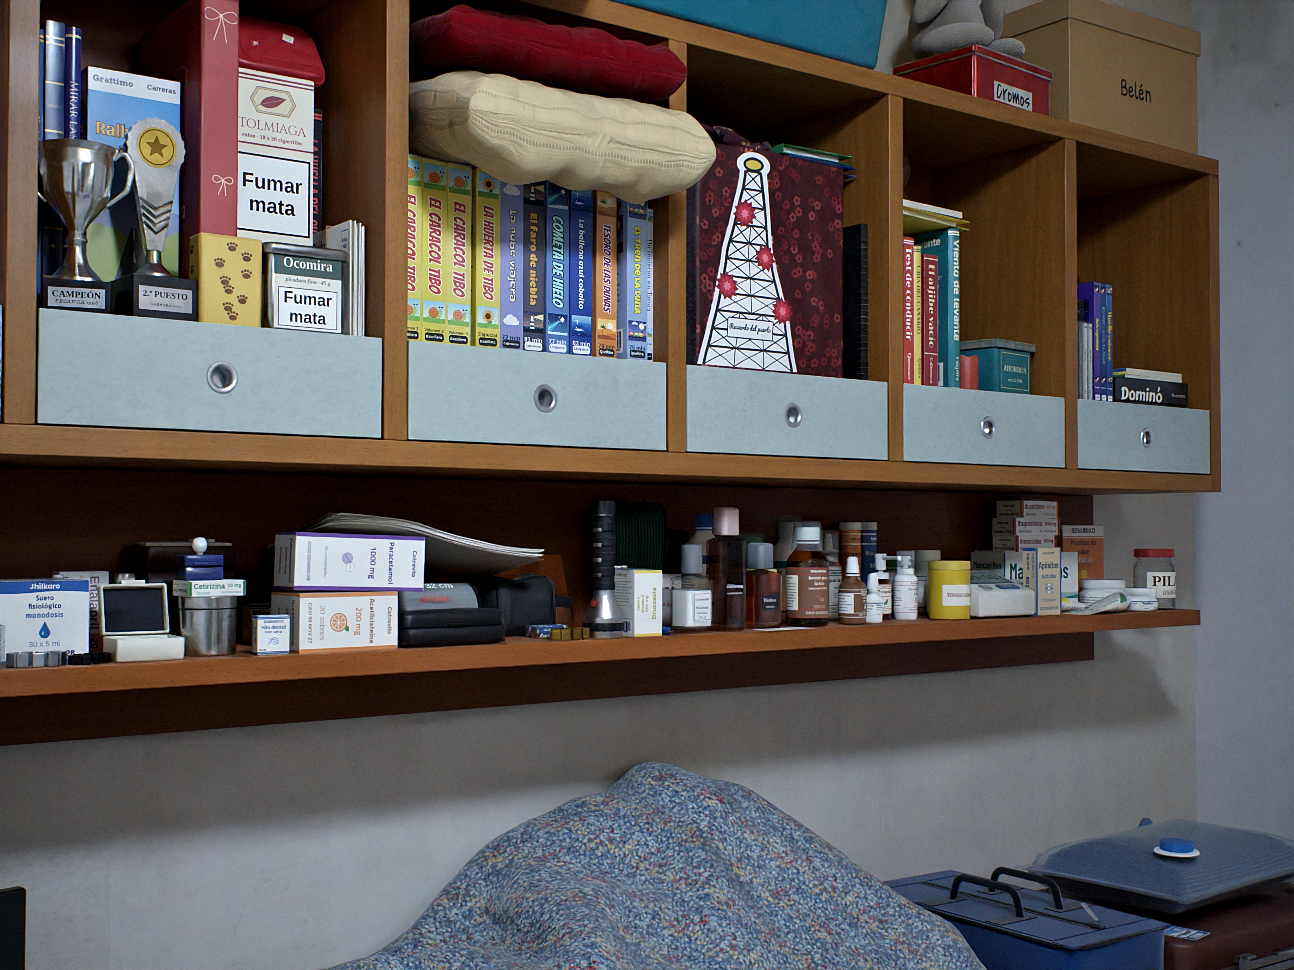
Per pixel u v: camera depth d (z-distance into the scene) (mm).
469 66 1626
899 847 2410
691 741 2160
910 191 2447
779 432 1913
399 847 1879
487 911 1795
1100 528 2632
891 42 2436
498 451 1661
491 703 1939
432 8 1714
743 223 1925
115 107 1535
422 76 1680
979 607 2228
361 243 1609
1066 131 2270
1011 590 2268
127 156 1479
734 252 1921
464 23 1580
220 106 1552
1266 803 2788
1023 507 2463
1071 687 2679
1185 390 2504
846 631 2030
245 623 1724
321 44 1715
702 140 1705
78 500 1634
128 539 1665
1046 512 2509
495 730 1965
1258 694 2804
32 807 1618
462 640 1691
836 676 2307
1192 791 2893
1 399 1359
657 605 1855
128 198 1541
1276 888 2361
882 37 2424
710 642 1888
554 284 1749
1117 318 2631
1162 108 2458
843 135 2111
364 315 1618
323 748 1820
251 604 1719
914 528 2417
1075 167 2282
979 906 2116
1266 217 2809
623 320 1805
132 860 1681
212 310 1503
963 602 2201
